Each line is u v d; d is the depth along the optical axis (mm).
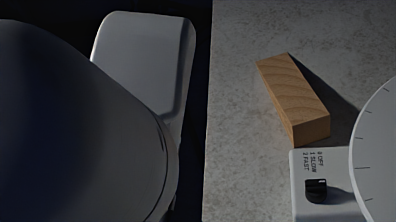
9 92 164
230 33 820
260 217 631
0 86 165
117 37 324
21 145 161
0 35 170
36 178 160
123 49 322
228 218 637
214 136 711
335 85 729
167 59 317
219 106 739
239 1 860
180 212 1518
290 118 659
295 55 772
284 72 738
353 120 690
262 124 710
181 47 318
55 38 177
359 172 583
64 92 165
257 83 753
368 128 615
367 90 715
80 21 1979
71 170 163
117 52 322
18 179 160
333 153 623
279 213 630
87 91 170
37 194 160
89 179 168
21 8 1885
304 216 584
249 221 630
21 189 159
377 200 561
